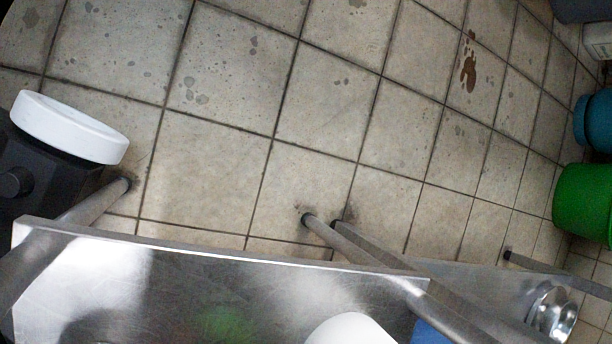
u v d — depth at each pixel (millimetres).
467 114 954
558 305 773
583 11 967
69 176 414
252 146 707
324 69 747
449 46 888
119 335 266
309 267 334
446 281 474
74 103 555
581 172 1151
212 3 627
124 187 560
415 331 515
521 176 1114
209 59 643
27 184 365
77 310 249
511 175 1088
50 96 535
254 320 318
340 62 761
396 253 588
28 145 385
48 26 511
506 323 346
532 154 1125
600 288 796
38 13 497
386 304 385
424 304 369
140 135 613
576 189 1138
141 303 271
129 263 262
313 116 754
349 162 813
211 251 297
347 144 802
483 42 942
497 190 1066
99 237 251
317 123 761
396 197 890
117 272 259
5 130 377
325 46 739
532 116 1094
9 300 164
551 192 1221
